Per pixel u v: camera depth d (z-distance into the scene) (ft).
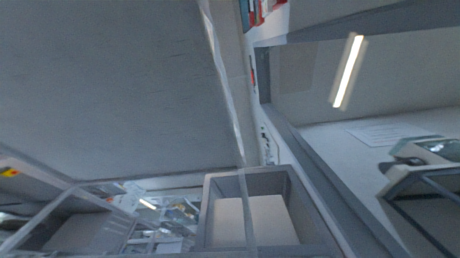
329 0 1.394
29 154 2.838
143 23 1.414
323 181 2.796
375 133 8.642
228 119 2.137
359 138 8.504
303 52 7.508
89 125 2.324
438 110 9.597
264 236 2.805
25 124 2.304
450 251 3.985
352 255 2.043
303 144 3.844
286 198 5.204
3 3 1.309
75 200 5.383
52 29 1.445
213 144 2.654
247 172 4.050
